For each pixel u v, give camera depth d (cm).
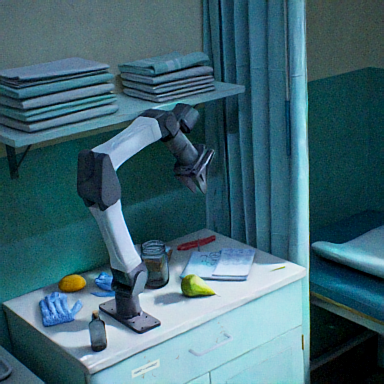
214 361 204.7
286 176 221.6
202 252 231.3
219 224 255.8
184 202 244.3
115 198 180.0
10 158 201.6
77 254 222.8
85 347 184.4
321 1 262.6
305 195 217.8
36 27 198.4
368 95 290.3
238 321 207.1
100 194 176.6
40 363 200.9
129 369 186.2
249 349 212.6
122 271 190.9
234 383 211.4
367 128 294.6
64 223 217.6
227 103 228.5
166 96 204.5
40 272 216.3
